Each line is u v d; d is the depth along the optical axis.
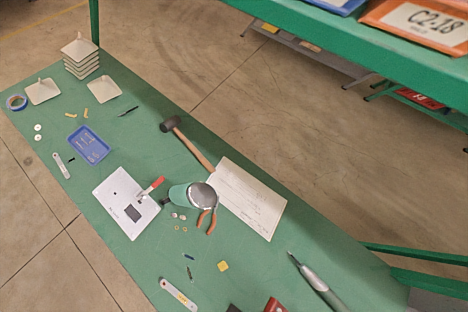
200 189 0.379
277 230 0.549
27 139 0.677
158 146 0.674
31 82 0.811
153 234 0.537
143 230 0.541
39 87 0.738
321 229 0.553
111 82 0.792
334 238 0.542
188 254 0.515
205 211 0.560
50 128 0.701
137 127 0.711
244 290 0.480
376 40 0.181
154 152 0.662
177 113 0.747
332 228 0.555
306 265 0.509
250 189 0.605
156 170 0.630
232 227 0.550
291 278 0.494
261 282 0.488
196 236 0.537
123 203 0.562
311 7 0.208
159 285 0.481
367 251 0.528
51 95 0.765
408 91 1.681
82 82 0.818
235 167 0.641
